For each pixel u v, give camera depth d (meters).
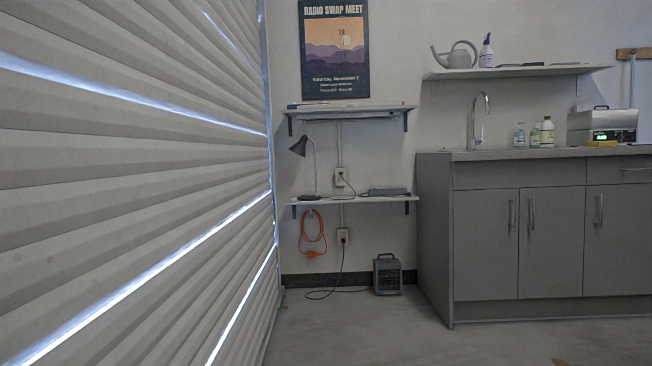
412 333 1.623
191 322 0.796
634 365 1.331
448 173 1.575
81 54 0.493
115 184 0.548
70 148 0.451
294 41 2.076
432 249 1.867
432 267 1.879
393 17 2.064
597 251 1.607
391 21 2.066
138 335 0.582
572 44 2.080
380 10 2.060
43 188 0.412
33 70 0.412
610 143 1.588
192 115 0.903
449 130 2.129
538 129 2.011
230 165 1.211
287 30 2.070
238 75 1.393
